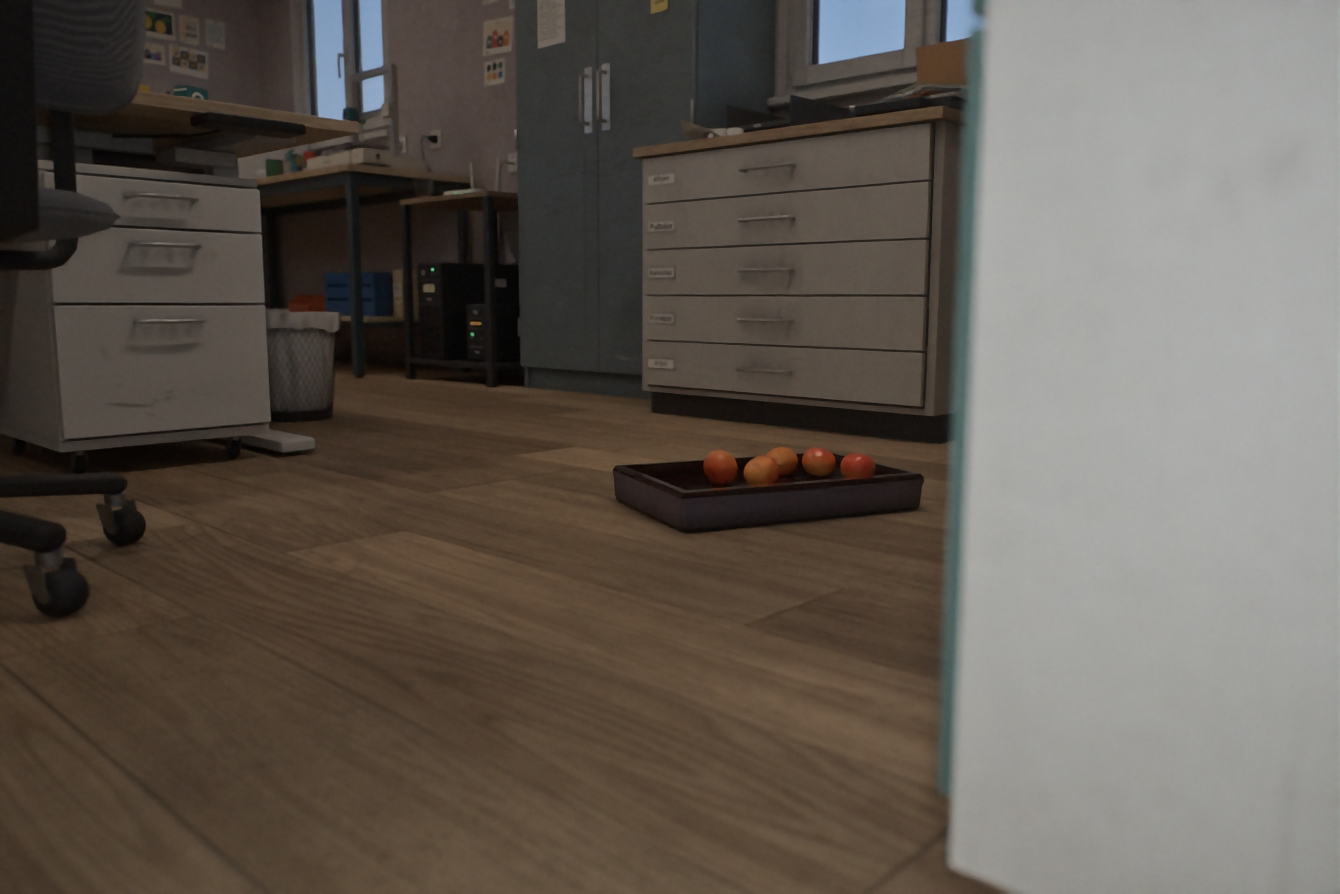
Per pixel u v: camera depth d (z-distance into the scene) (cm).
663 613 111.9
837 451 233.2
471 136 471.0
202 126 199.9
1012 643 44.2
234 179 208.0
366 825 66.5
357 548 140.3
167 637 103.1
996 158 42.6
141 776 73.2
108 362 192.3
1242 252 36.7
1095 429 40.9
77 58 113.5
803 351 264.6
